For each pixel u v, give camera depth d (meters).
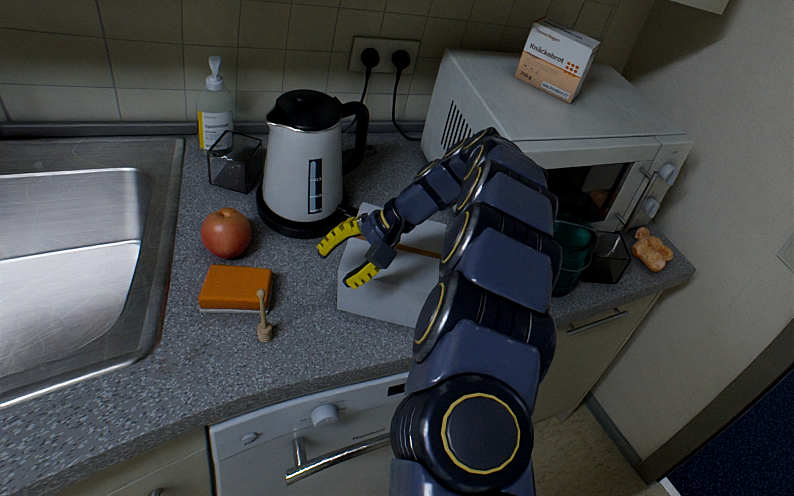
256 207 0.721
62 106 0.642
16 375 0.429
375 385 0.638
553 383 1.172
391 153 1.027
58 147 0.636
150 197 0.675
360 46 0.926
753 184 1.156
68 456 0.398
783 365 1.057
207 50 0.725
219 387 0.472
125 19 0.625
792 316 1.063
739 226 1.183
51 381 0.430
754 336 1.136
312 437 0.629
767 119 1.130
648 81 1.410
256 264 0.632
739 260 1.180
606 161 0.916
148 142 0.707
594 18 1.286
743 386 1.137
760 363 1.105
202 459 0.552
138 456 0.483
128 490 0.507
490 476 0.169
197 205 0.658
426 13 0.989
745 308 1.161
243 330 0.539
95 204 0.648
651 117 1.086
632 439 1.448
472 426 0.176
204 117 0.710
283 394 0.516
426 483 0.157
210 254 0.603
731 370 1.181
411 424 0.177
